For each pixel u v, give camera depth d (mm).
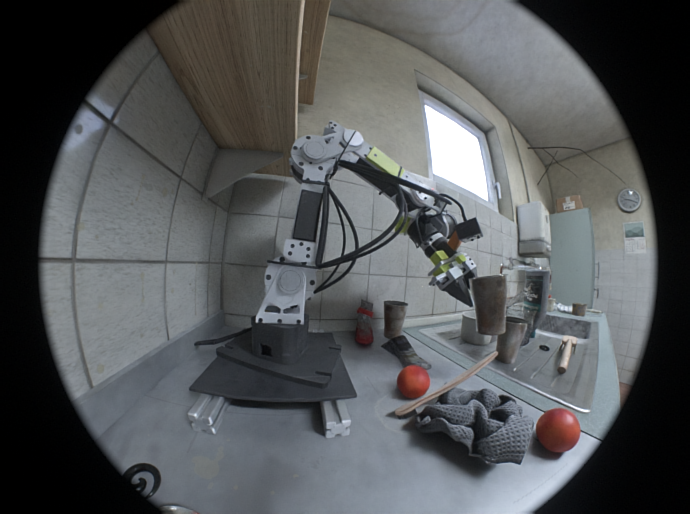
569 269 955
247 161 312
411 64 656
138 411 82
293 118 234
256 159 318
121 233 107
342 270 520
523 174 1015
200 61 96
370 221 549
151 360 137
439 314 635
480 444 91
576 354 216
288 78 155
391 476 94
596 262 860
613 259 664
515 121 1022
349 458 117
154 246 168
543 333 397
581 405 85
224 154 294
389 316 468
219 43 83
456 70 781
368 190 548
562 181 1198
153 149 126
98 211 72
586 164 837
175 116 140
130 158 96
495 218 788
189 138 190
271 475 85
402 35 613
